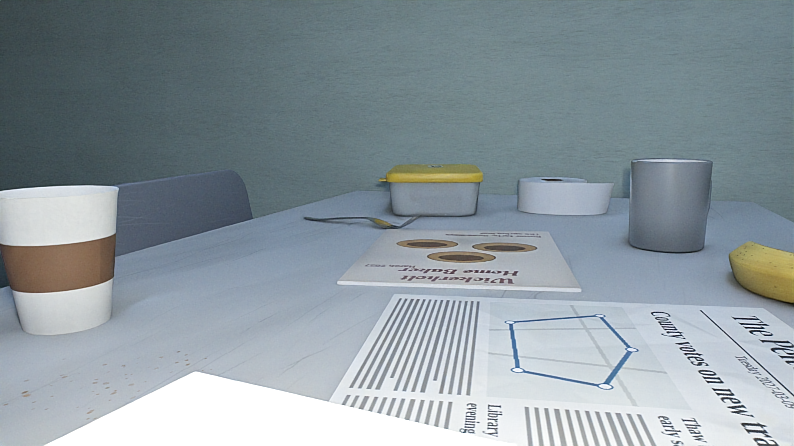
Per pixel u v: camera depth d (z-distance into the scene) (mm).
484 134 1209
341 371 338
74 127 1535
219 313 445
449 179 884
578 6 1117
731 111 1066
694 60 1071
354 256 635
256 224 847
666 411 280
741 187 1080
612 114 1128
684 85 1083
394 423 152
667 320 409
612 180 1147
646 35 1089
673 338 374
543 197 916
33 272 388
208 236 757
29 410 294
